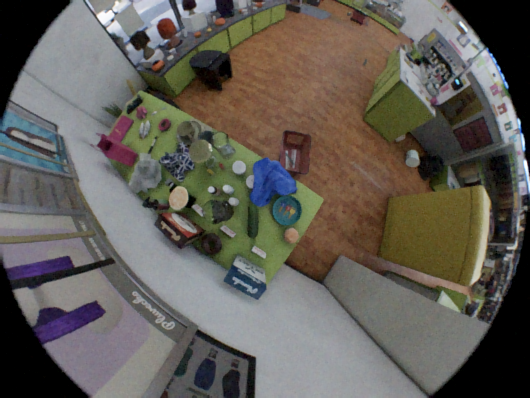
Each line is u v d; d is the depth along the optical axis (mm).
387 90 1139
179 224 542
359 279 1023
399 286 621
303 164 1652
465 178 943
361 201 1608
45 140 191
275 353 283
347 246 1546
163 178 714
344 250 1541
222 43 1637
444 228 694
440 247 684
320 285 1338
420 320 318
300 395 134
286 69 1827
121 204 498
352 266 1219
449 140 1065
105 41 583
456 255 480
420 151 1714
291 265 1524
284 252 677
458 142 922
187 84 1749
